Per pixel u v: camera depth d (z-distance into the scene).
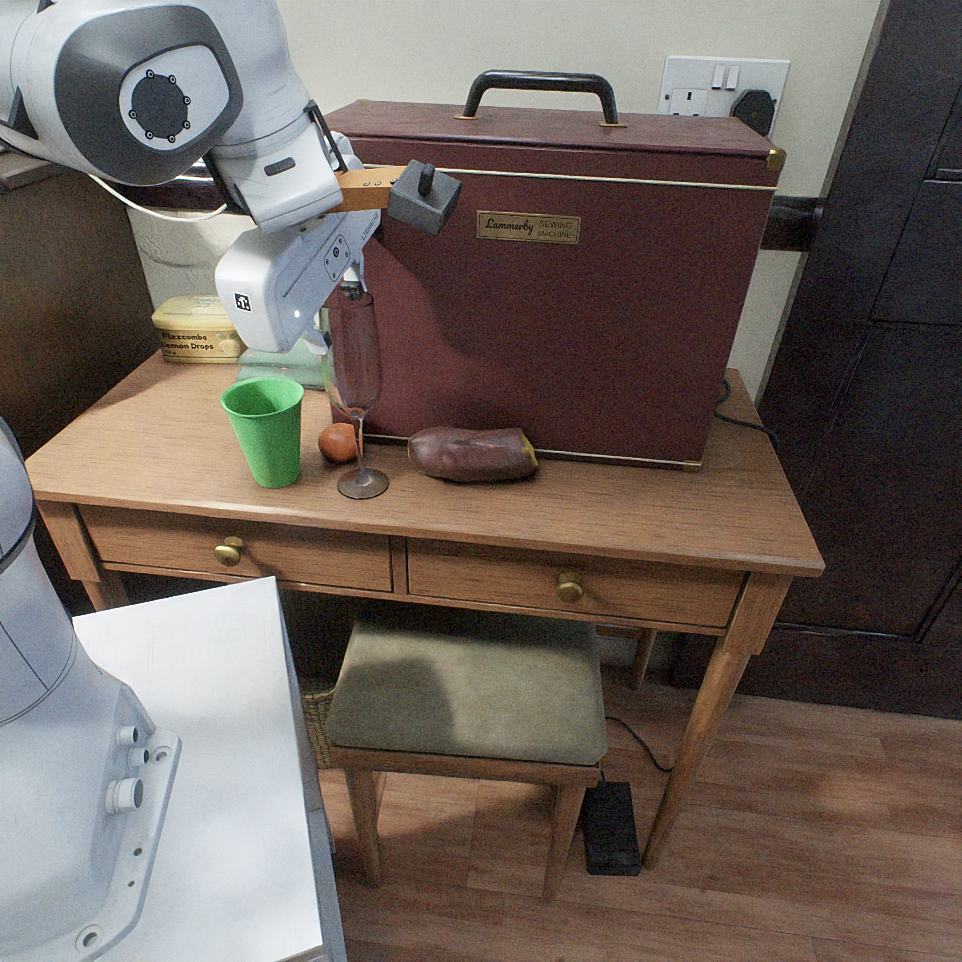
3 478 0.306
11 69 0.369
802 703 1.397
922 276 0.867
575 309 0.678
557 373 0.722
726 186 0.592
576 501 0.725
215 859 0.494
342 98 0.878
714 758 1.288
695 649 1.334
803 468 1.058
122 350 1.007
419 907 1.062
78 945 0.440
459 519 0.694
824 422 1.006
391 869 1.107
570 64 0.825
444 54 0.835
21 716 0.430
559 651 0.895
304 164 0.455
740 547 0.671
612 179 0.600
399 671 0.860
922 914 1.075
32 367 0.832
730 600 0.728
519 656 0.886
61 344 0.878
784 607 1.252
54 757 0.447
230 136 0.447
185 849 0.499
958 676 1.292
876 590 1.201
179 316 0.930
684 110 0.815
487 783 1.234
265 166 0.454
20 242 0.795
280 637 0.666
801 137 0.842
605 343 0.695
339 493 0.724
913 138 0.777
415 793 1.214
